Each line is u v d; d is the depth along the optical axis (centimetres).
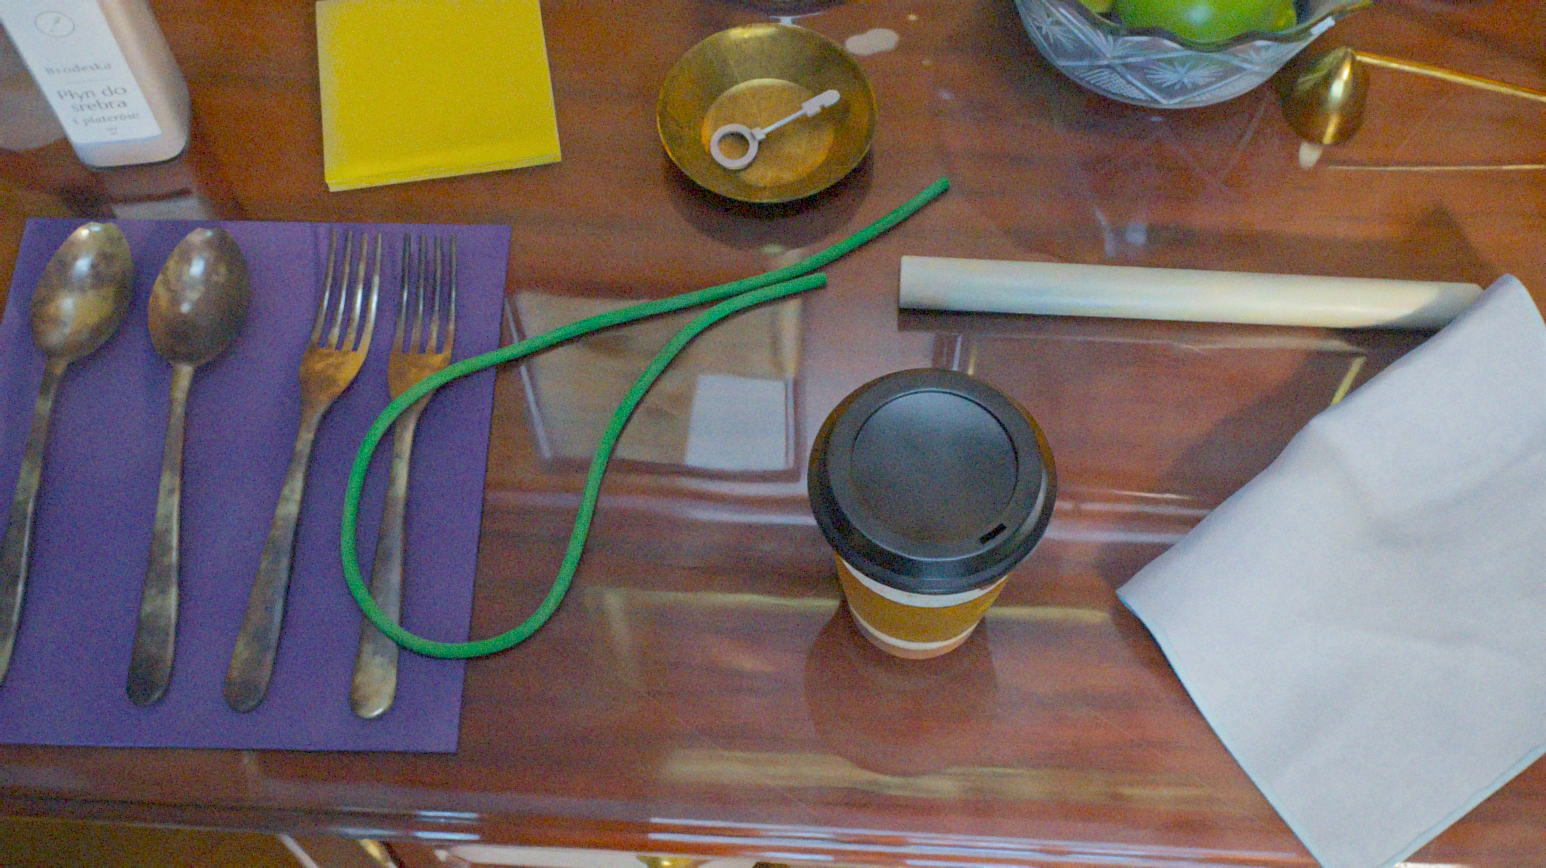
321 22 85.0
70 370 77.9
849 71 82.9
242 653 71.8
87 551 74.1
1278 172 82.2
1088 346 78.3
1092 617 72.8
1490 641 71.9
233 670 71.5
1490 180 81.9
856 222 81.2
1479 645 71.8
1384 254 80.2
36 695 71.5
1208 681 70.8
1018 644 72.3
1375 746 70.0
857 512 62.0
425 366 77.2
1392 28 85.7
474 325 78.7
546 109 83.2
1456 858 68.4
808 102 82.5
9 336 78.6
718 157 82.0
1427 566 73.2
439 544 74.2
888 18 86.2
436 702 71.2
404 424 75.2
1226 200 81.5
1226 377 77.6
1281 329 78.6
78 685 71.6
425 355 77.7
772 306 79.3
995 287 77.4
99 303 79.0
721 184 80.6
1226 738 70.3
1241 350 78.1
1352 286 77.2
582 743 70.7
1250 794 69.6
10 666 72.0
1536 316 75.5
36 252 80.5
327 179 81.5
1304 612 71.9
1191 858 68.7
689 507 75.1
